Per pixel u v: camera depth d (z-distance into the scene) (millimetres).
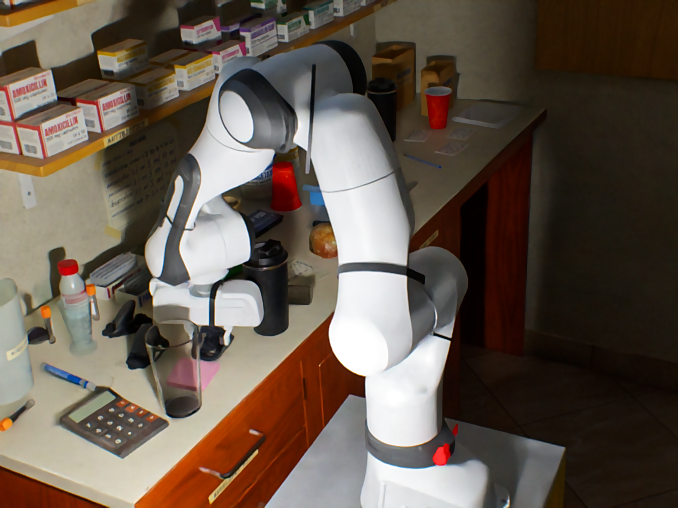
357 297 1218
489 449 1545
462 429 1593
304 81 1227
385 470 1368
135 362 1752
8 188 1868
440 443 1358
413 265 1298
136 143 2166
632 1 2631
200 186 1409
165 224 1482
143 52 1965
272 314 1798
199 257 1526
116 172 2125
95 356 1798
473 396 3123
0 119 1707
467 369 3261
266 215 2284
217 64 2109
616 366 3168
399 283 1220
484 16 2889
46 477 1523
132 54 1938
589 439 2906
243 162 1385
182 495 1564
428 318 1259
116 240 2167
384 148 1208
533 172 3027
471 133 2743
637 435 2914
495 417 3020
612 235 2987
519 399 3098
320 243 2087
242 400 1649
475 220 3163
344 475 1506
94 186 2074
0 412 1659
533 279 3195
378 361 1206
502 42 2896
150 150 2212
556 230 3075
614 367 3173
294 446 1880
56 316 1939
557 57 2797
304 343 1804
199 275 1554
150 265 1532
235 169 1394
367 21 3032
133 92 1865
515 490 1458
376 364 1209
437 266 1307
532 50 2860
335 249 2086
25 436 1595
